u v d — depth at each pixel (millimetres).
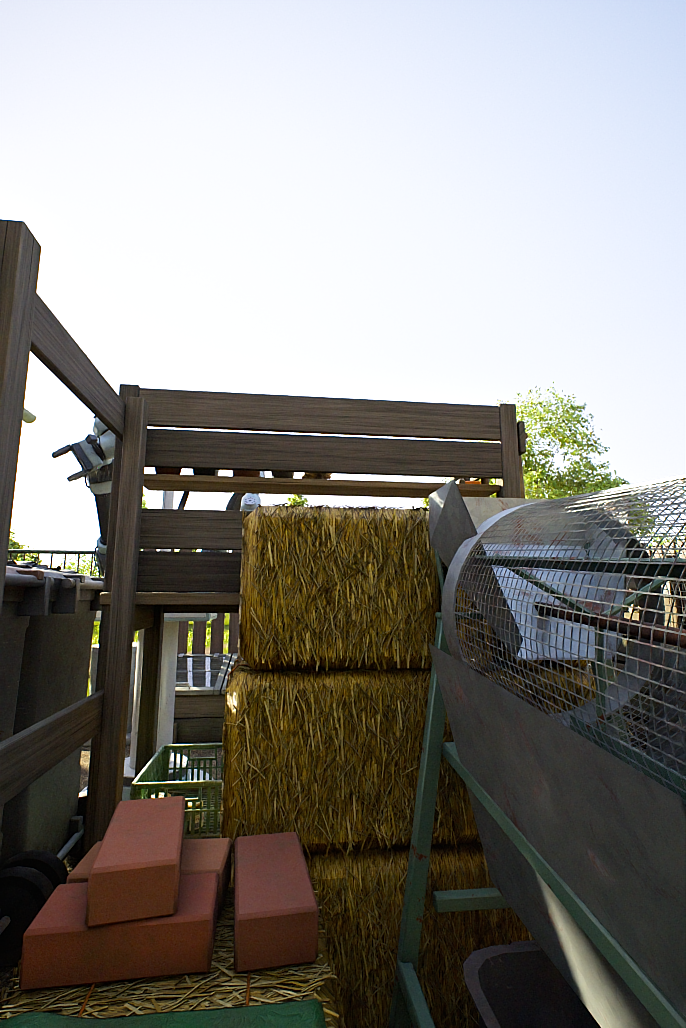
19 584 1147
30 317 799
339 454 1606
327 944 769
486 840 791
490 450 1669
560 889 539
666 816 345
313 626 1040
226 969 691
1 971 1156
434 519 1008
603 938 467
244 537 1081
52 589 1396
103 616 1447
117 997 638
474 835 1023
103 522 2116
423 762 931
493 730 649
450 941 974
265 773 981
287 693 1009
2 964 1164
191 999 637
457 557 886
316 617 1044
